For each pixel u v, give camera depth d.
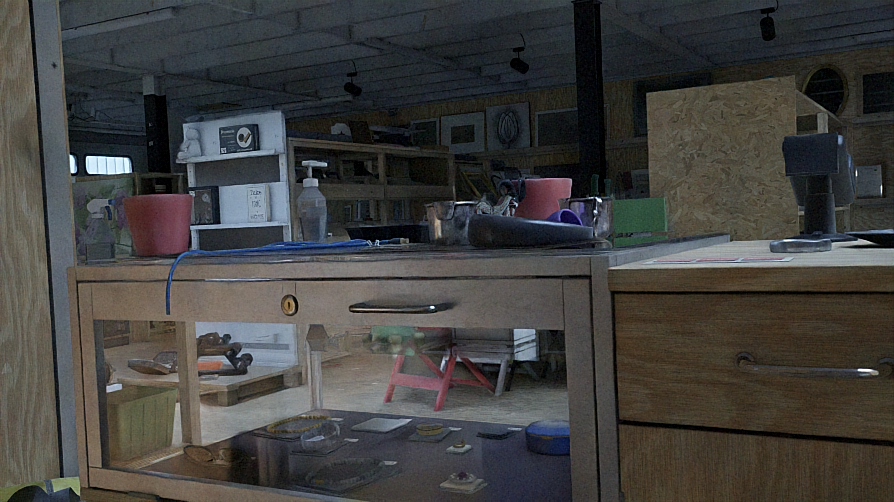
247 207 5.313
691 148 3.979
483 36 7.425
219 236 5.553
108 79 8.870
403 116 11.429
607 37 8.108
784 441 0.873
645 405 0.941
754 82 3.830
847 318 0.838
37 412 2.568
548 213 1.384
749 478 0.892
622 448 0.957
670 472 0.932
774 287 0.855
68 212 2.669
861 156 8.802
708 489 0.913
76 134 11.880
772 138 3.806
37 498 1.965
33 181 2.571
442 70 8.988
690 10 7.146
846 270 0.823
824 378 0.812
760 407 0.882
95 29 6.335
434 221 1.216
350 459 1.412
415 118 11.341
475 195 7.517
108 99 10.102
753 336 0.882
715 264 0.902
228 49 8.062
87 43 7.250
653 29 7.696
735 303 0.888
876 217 8.767
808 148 1.239
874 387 0.831
